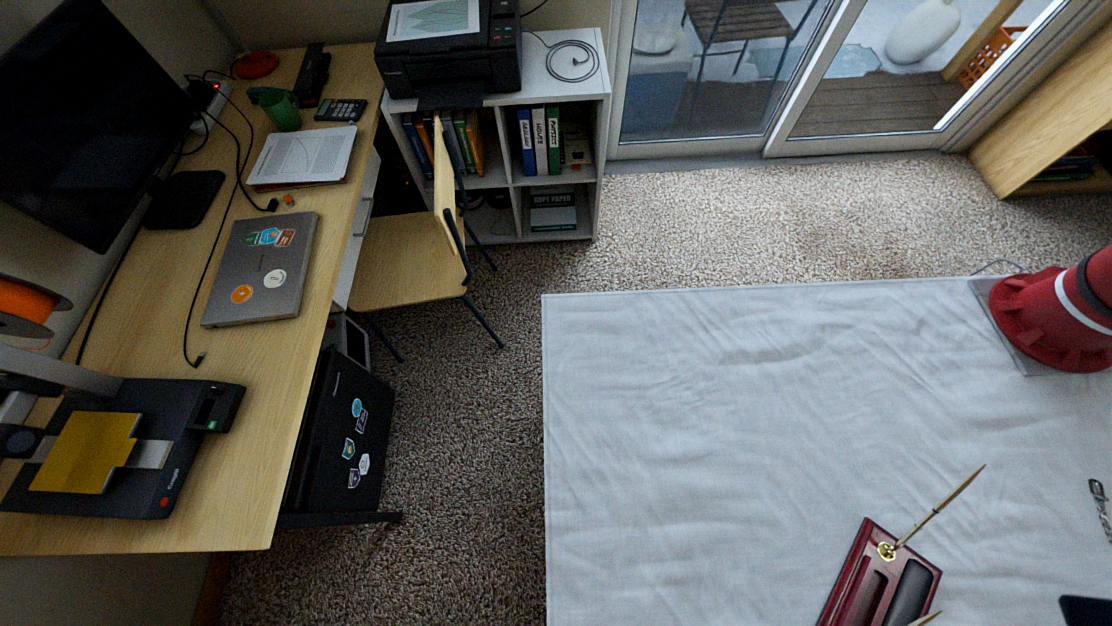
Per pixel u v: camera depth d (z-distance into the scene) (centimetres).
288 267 96.3
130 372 87.6
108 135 91.4
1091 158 178.2
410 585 128.3
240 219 107.7
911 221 186.8
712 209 195.7
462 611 124.4
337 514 99.2
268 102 119.8
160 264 101.6
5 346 62.7
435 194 96.4
